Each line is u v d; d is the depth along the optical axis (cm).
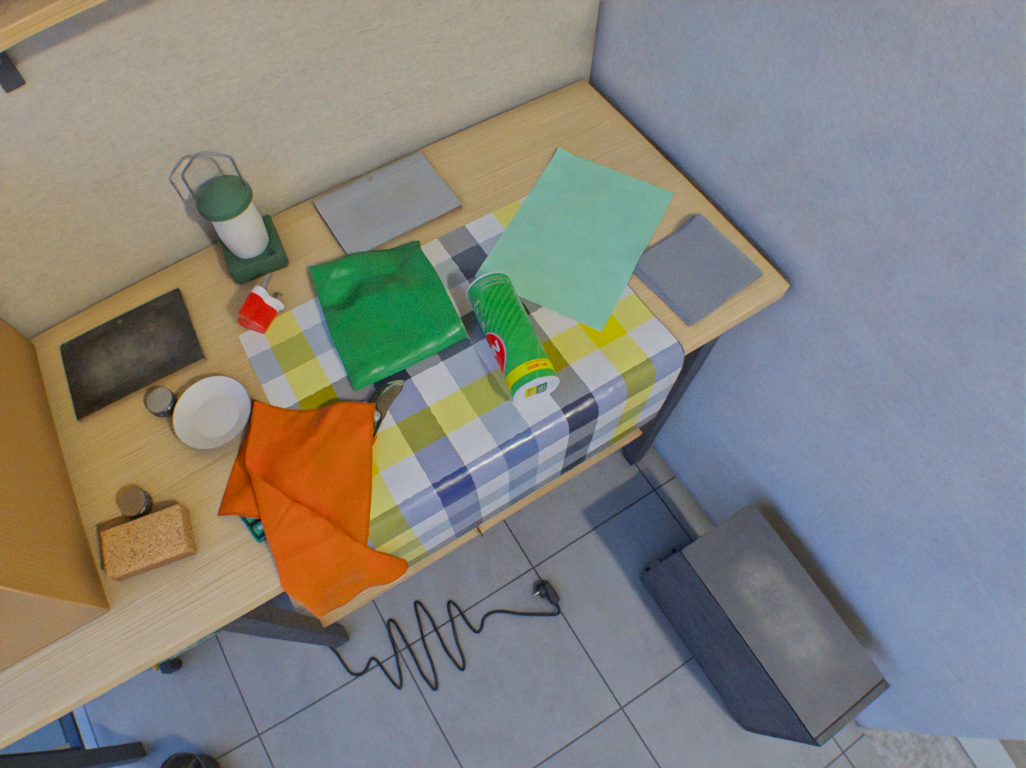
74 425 82.2
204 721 143.3
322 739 141.8
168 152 78.8
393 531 77.0
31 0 44.7
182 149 79.6
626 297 89.5
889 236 72.6
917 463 86.3
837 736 139.5
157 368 84.7
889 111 64.0
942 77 56.5
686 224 93.4
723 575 117.7
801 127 76.2
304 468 76.1
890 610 108.5
